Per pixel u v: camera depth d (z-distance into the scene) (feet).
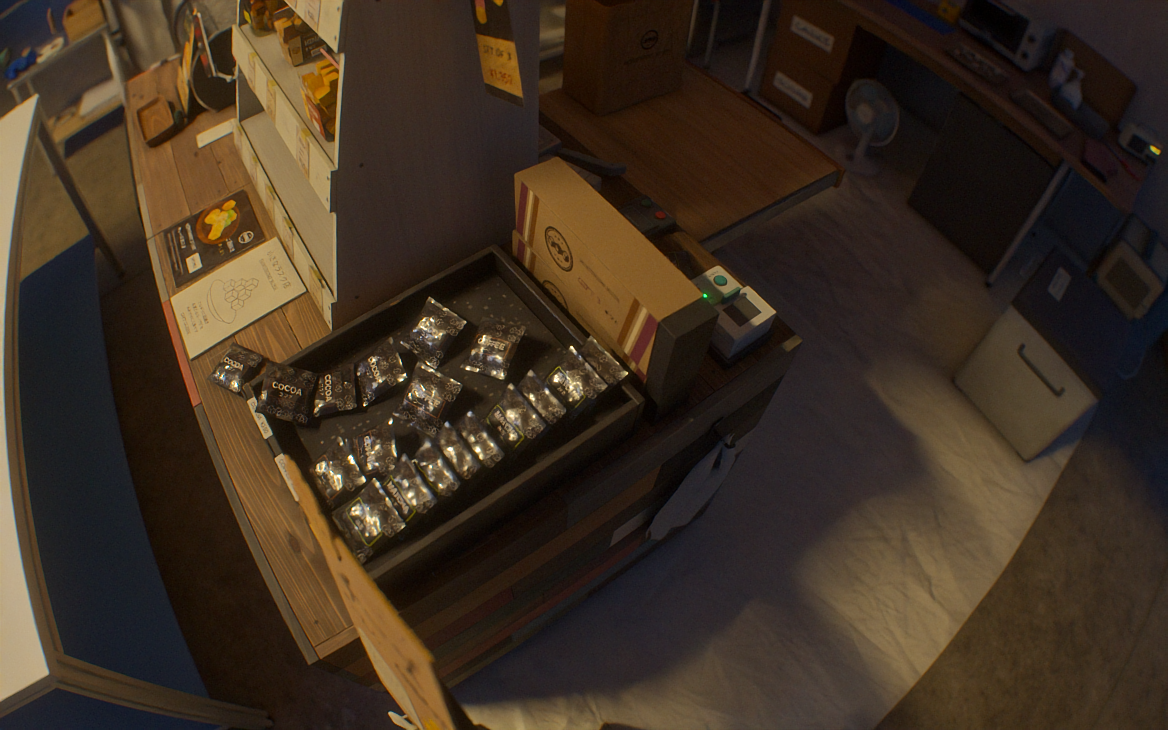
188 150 3.632
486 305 2.769
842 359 5.971
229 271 2.996
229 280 2.961
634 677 4.295
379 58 1.966
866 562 4.824
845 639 4.456
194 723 3.146
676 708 4.163
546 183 2.468
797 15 7.138
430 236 2.801
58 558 3.613
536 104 2.602
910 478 5.261
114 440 4.253
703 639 4.470
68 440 4.198
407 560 2.015
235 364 2.633
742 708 4.161
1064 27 5.656
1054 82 5.619
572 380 2.381
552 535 2.592
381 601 1.264
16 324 2.737
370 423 2.422
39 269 5.285
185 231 3.164
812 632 4.496
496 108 2.485
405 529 2.093
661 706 4.171
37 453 4.086
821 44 7.129
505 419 2.281
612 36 3.480
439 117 2.339
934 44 5.683
